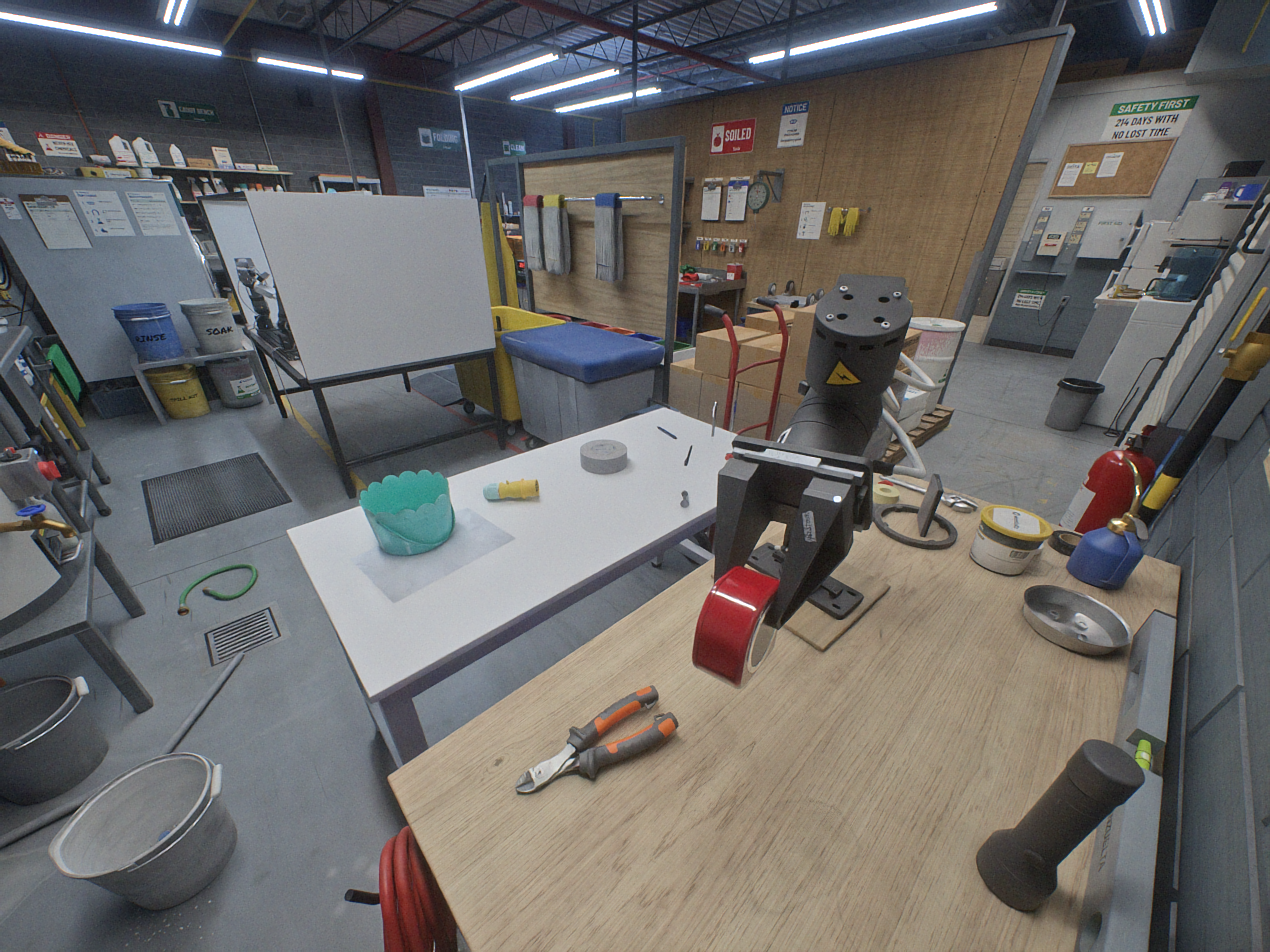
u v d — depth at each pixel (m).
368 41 6.948
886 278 0.333
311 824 1.292
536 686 0.631
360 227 2.284
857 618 0.742
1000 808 0.508
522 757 0.549
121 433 3.506
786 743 0.568
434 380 4.574
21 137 5.369
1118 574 0.770
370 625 0.890
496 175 8.963
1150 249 4.293
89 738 1.388
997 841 0.442
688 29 6.256
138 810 1.185
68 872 0.977
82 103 5.559
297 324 2.258
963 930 0.420
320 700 1.619
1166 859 0.460
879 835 0.484
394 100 7.510
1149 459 1.482
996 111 3.117
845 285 0.337
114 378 3.718
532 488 1.255
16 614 1.351
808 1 5.462
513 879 0.448
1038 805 0.404
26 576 1.376
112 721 1.542
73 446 2.669
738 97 4.272
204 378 4.043
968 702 0.619
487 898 0.435
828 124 3.834
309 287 2.236
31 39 5.185
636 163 2.592
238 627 1.902
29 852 1.227
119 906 1.135
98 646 1.430
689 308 5.453
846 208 3.944
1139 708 0.550
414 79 7.439
